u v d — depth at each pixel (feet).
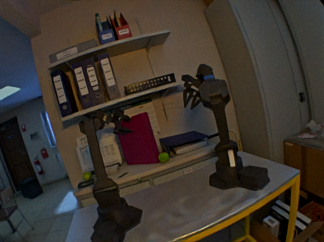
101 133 4.814
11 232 8.166
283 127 4.130
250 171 2.269
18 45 5.403
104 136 4.808
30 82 10.375
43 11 4.180
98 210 2.353
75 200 11.054
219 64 5.149
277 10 3.664
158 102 5.118
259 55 3.789
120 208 2.292
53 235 7.419
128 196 3.170
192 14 4.843
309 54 3.400
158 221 2.220
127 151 4.226
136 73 4.945
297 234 2.959
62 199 11.734
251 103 4.419
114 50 4.260
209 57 5.089
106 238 1.849
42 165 16.158
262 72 3.855
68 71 4.648
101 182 2.397
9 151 16.169
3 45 4.809
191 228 1.892
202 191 2.590
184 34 4.917
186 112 5.240
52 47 4.564
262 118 4.142
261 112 4.113
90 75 3.886
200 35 4.966
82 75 3.871
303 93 4.094
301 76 4.015
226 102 1.956
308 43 3.264
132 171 3.823
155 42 4.523
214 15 4.375
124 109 5.044
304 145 3.279
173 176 3.712
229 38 4.249
